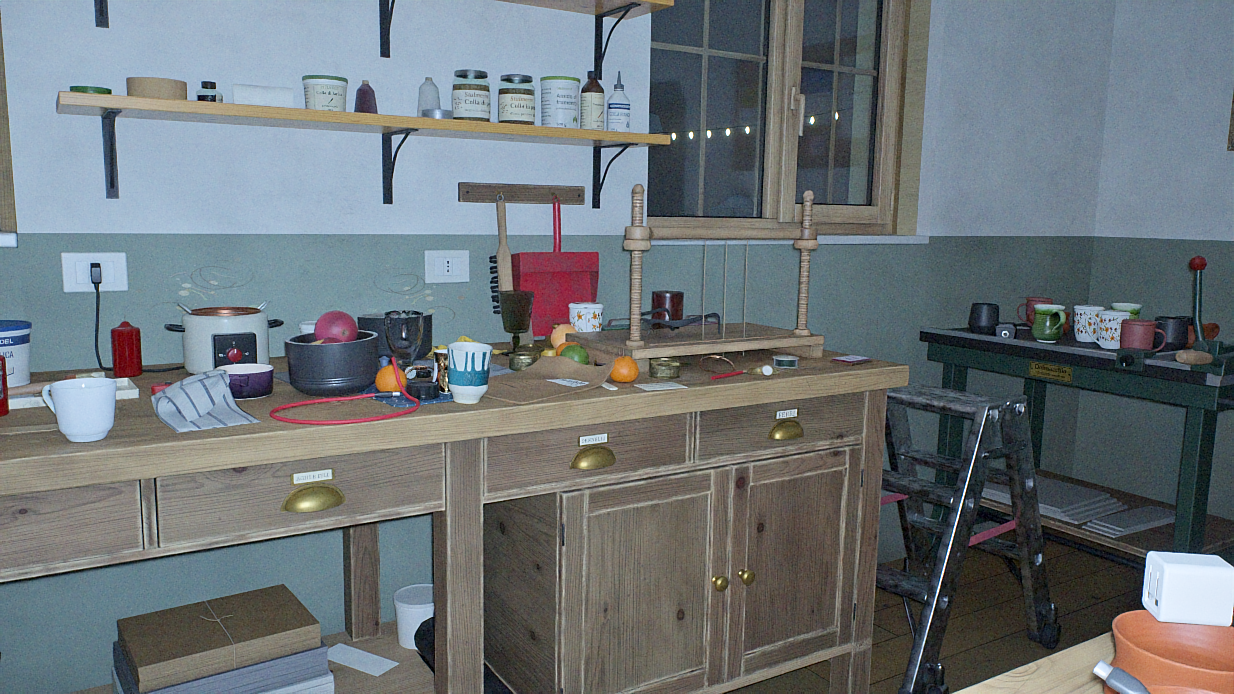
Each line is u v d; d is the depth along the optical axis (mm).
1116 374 2625
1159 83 3549
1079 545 2913
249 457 1413
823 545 2177
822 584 2193
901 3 3222
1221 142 3378
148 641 1827
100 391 1332
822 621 2210
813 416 2096
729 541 2012
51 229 1878
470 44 2292
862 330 3158
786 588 2131
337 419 1519
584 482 1802
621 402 1762
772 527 2082
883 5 3223
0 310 1851
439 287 2333
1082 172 3703
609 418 1753
